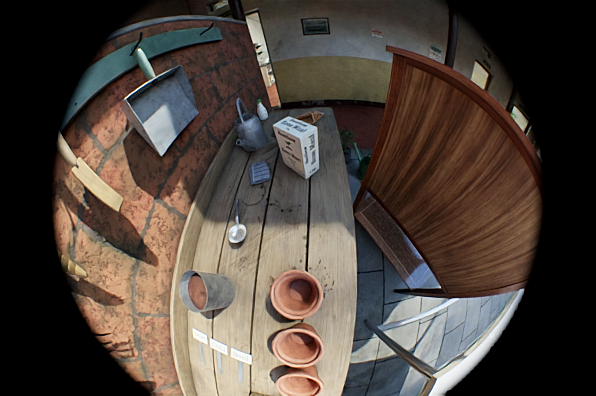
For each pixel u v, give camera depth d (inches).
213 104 18.94
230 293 11.26
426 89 6.61
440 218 11.49
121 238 5.50
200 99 15.62
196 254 14.92
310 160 16.45
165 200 12.01
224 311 10.88
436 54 28.51
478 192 5.54
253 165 20.83
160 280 9.09
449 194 9.37
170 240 12.17
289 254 13.86
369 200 36.63
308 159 16.04
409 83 7.78
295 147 14.77
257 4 26.02
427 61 4.36
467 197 7.04
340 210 15.61
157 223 10.57
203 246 15.46
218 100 19.99
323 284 11.76
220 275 12.28
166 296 9.03
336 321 9.50
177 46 6.44
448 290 10.48
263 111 27.82
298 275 10.02
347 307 10.11
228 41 16.29
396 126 12.58
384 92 74.49
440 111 6.64
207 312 10.68
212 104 18.69
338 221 14.98
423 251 16.00
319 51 57.98
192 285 9.51
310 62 65.68
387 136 14.55
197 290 9.13
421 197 13.73
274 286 9.36
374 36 39.76
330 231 14.52
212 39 11.46
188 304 7.93
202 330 9.18
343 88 79.75
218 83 18.65
